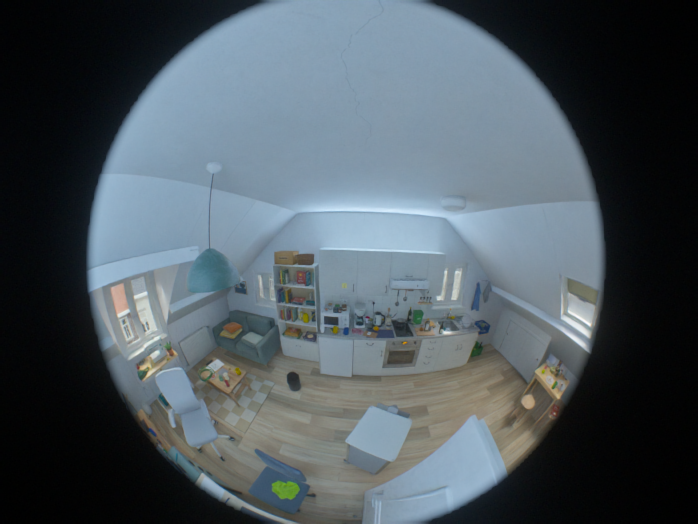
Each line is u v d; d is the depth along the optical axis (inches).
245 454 27.17
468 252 95.03
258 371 88.83
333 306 106.38
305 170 32.91
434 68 5.43
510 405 33.28
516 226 37.84
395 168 30.51
